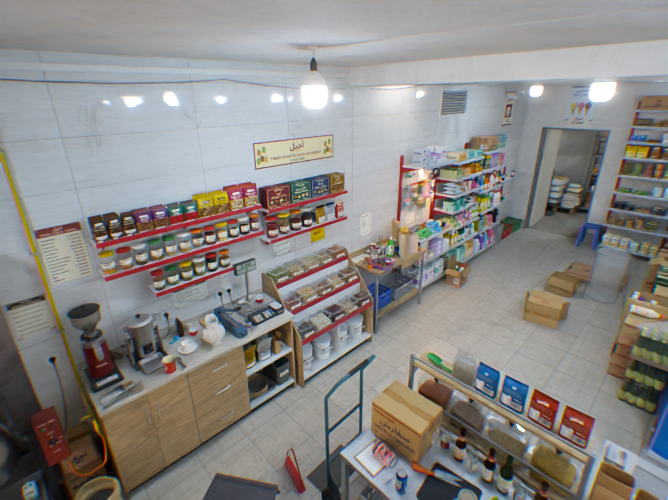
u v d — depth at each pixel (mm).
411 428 2062
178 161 2867
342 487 2307
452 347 4290
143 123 2627
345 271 4207
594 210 6941
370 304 4173
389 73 3489
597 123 6559
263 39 1867
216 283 3391
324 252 4195
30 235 2343
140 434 2626
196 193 3036
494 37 1925
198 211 2922
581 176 9150
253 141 3278
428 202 5443
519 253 6758
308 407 3496
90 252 2604
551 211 9095
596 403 3489
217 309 3328
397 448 2198
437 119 5231
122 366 2781
